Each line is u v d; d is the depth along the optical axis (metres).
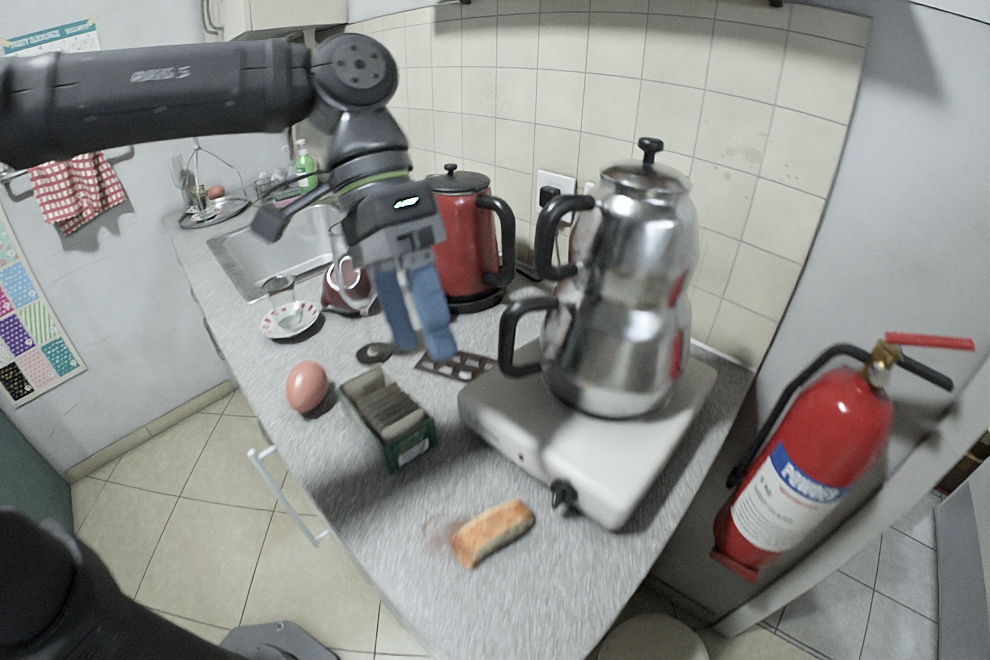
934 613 0.808
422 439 0.463
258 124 0.249
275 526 1.192
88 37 0.739
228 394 1.682
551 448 0.410
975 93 0.255
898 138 0.343
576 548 0.381
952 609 0.746
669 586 1.021
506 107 0.725
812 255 0.483
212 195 1.269
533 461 0.419
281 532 1.178
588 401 0.426
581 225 0.379
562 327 0.420
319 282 0.804
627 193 0.340
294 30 0.923
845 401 0.400
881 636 0.807
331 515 0.397
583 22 0.548
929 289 0.377
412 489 0.435
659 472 0.424
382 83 0.274
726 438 0.706
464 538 0.365
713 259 0.586
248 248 1.071
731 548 0.584
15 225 0.770
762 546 0.530
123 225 1.089
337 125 0.272
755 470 0.547
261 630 0.861
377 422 0.437
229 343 0.629
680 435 0.433
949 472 1.172
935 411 0.410
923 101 0.303
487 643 0.300
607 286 0.370
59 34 0.665
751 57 0.419
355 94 0.264
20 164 0.152
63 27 0.665
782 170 0.460
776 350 0.575
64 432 1.076
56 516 0.902
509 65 0.676
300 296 0.758
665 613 1.011
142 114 0.188
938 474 0.415
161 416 1.433
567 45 0.585
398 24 0.809
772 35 0.388
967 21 0.228
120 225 1.079
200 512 1.179
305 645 0.853
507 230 0.624
